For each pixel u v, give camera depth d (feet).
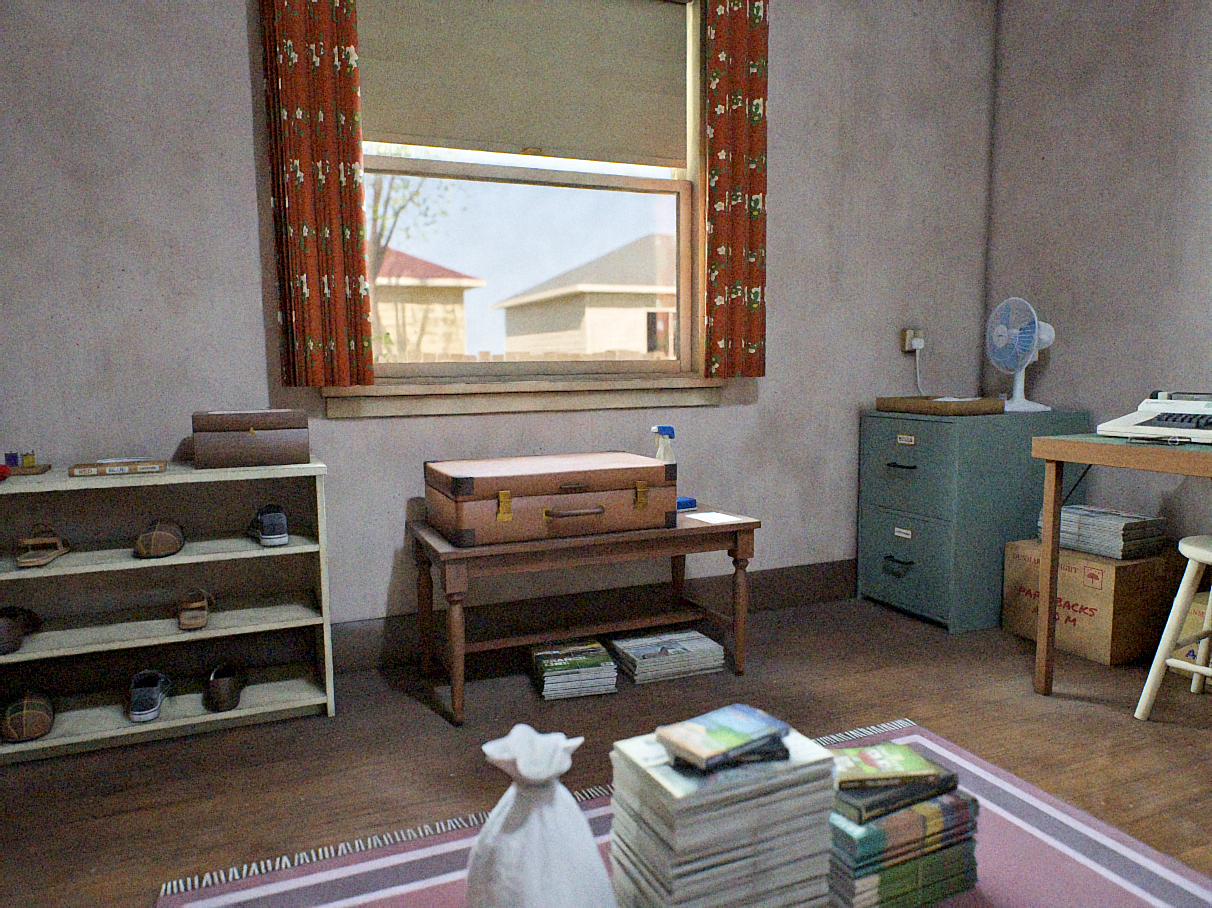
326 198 7.480
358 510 8.269
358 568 8.326
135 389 7.421
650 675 7.976
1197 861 5.071
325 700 7.264
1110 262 9.529
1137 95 9.148
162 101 7.281
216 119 7.453
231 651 7.894
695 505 8.506
